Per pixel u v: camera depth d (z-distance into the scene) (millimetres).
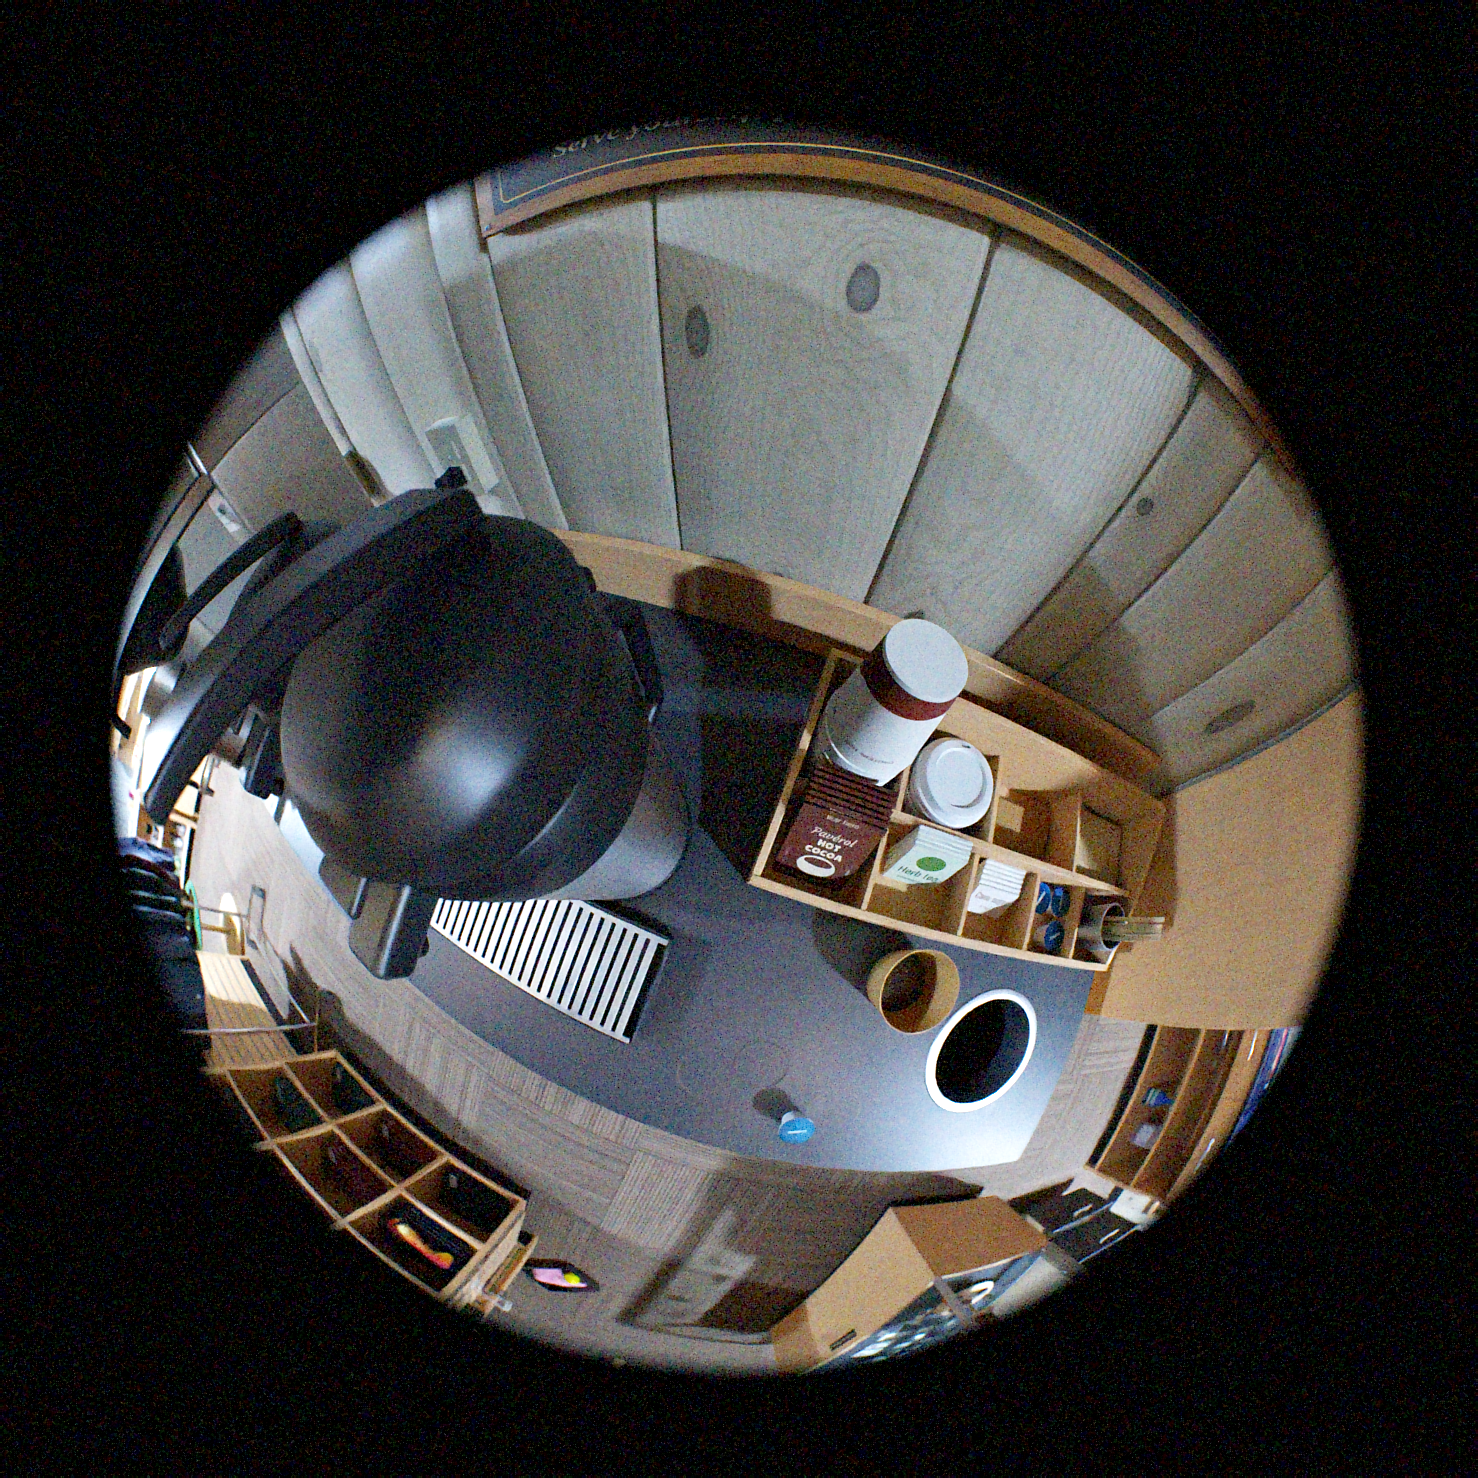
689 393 251
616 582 501
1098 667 329
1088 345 85
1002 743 359
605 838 162
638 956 353
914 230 70
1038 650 361
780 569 423
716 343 200
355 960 1024
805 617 445
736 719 467
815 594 411
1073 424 148
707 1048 340
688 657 495
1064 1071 935
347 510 261
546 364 230
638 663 305
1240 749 246
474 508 90
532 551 104
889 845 410
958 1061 503
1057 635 329
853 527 336
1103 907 316
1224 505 95
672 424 285
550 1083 966
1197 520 128
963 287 99
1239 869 211
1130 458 137
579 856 149
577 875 163
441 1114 827
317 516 222
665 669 488
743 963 375
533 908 381
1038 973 360
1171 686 276
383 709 77
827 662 350
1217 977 179
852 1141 294
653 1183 827
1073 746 430
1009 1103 294
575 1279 460
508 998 345
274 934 957
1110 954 309
